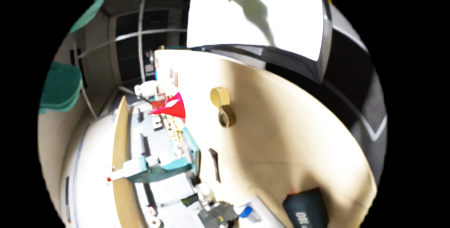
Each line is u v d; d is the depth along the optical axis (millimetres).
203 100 202
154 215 468
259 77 86
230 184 212
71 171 328
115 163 497
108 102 1367
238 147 151
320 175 52
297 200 63
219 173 246
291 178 82
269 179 111
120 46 1288
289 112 72
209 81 162
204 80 174
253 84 95
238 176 174
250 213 137
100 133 844
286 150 83
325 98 428
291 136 76
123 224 246
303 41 77
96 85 1446
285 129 80
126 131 962
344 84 237
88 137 737
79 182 338
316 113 51
